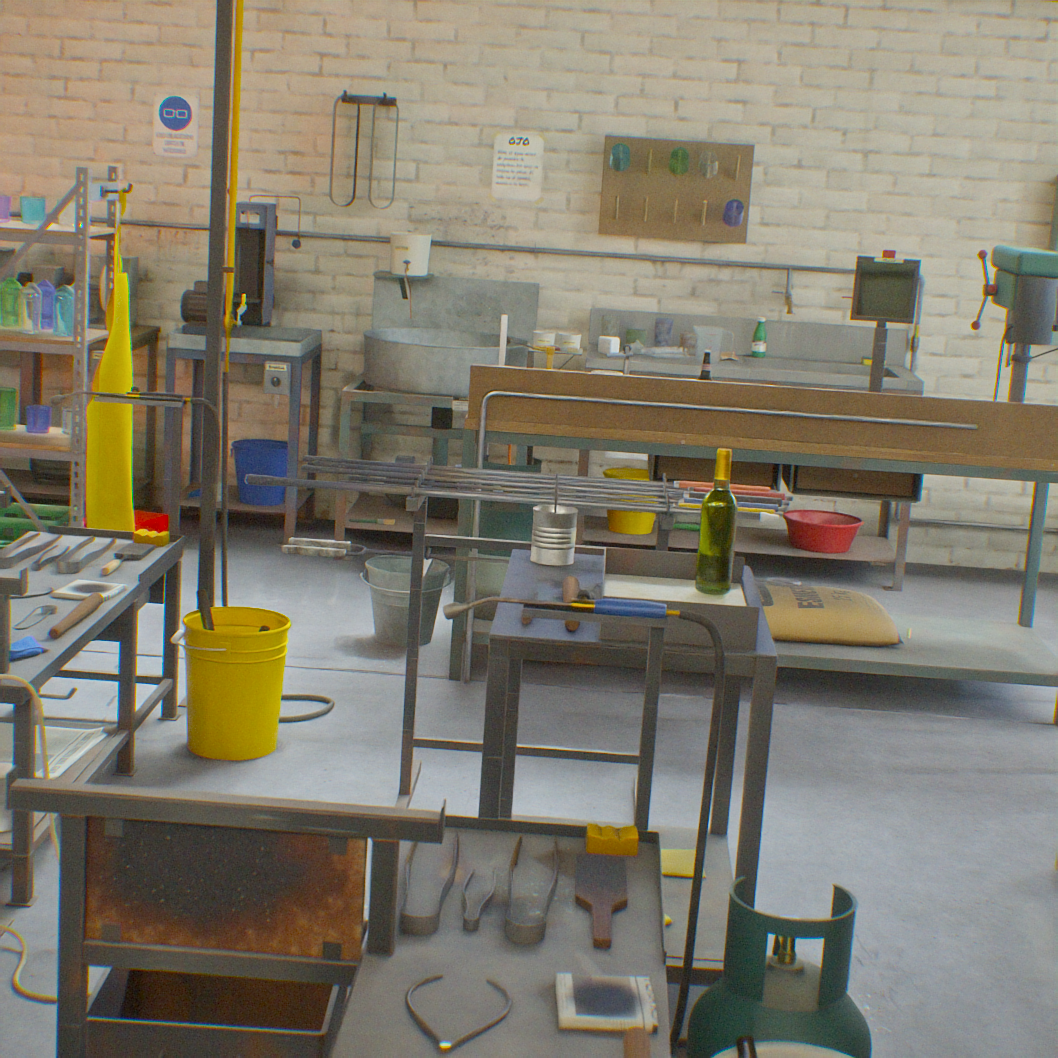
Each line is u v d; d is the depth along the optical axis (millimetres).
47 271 8124
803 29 8151
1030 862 4918
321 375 8534
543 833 3407
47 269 8122
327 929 2867
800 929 3101
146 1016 3482
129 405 6590
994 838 5079
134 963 2882
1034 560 6722
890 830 5087
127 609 5032
